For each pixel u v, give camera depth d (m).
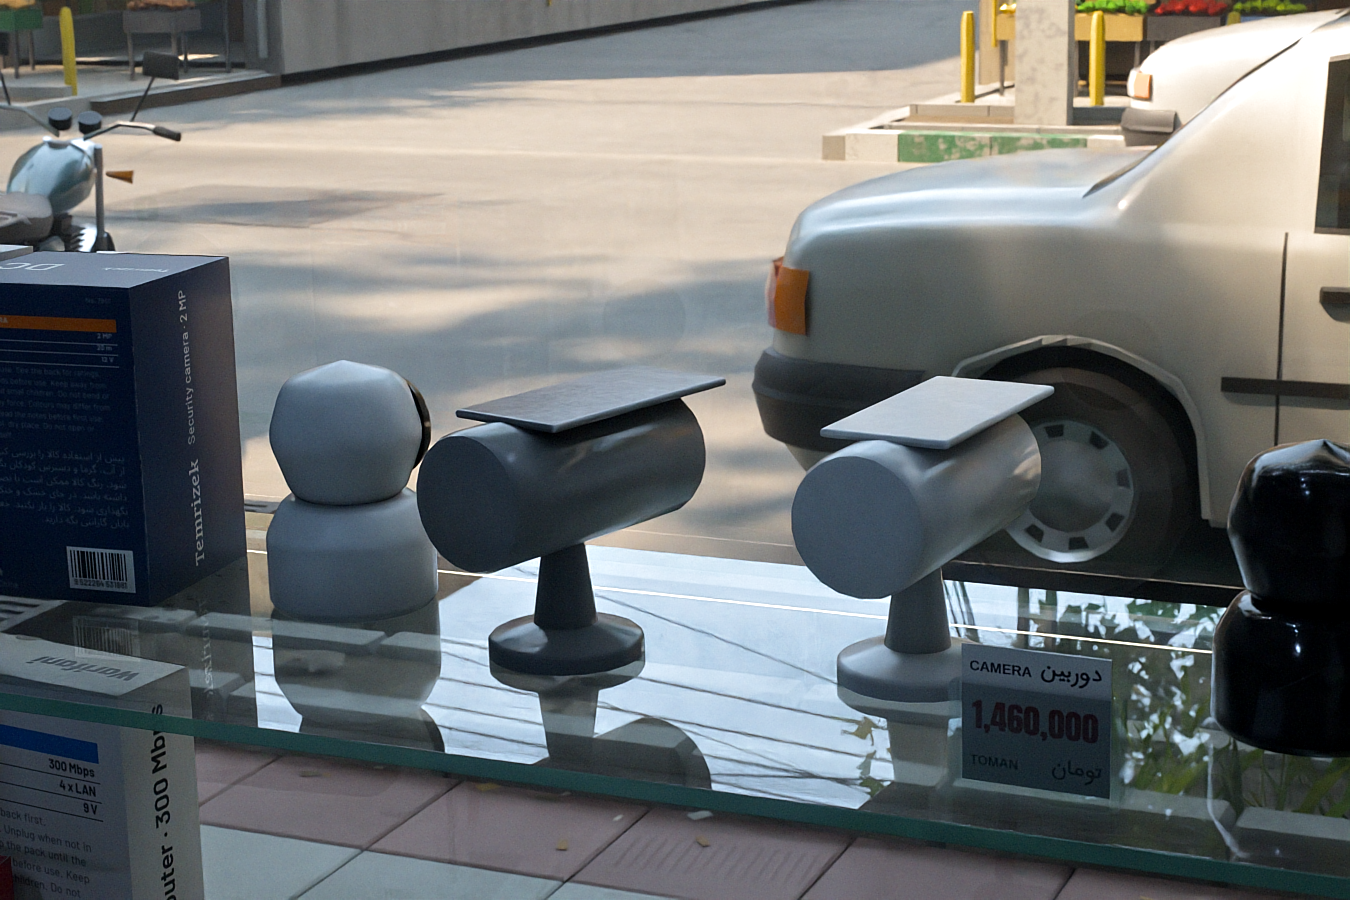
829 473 0.955
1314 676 0.912
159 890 1.247
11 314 1.129
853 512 0.953
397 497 1.124
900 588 0.954
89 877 1.241
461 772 0.943
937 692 0.990
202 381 1.174
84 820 1.234
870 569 0.955
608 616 1.074
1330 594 0.913
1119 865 0.844
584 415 1.014
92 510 1.139
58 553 1.150
